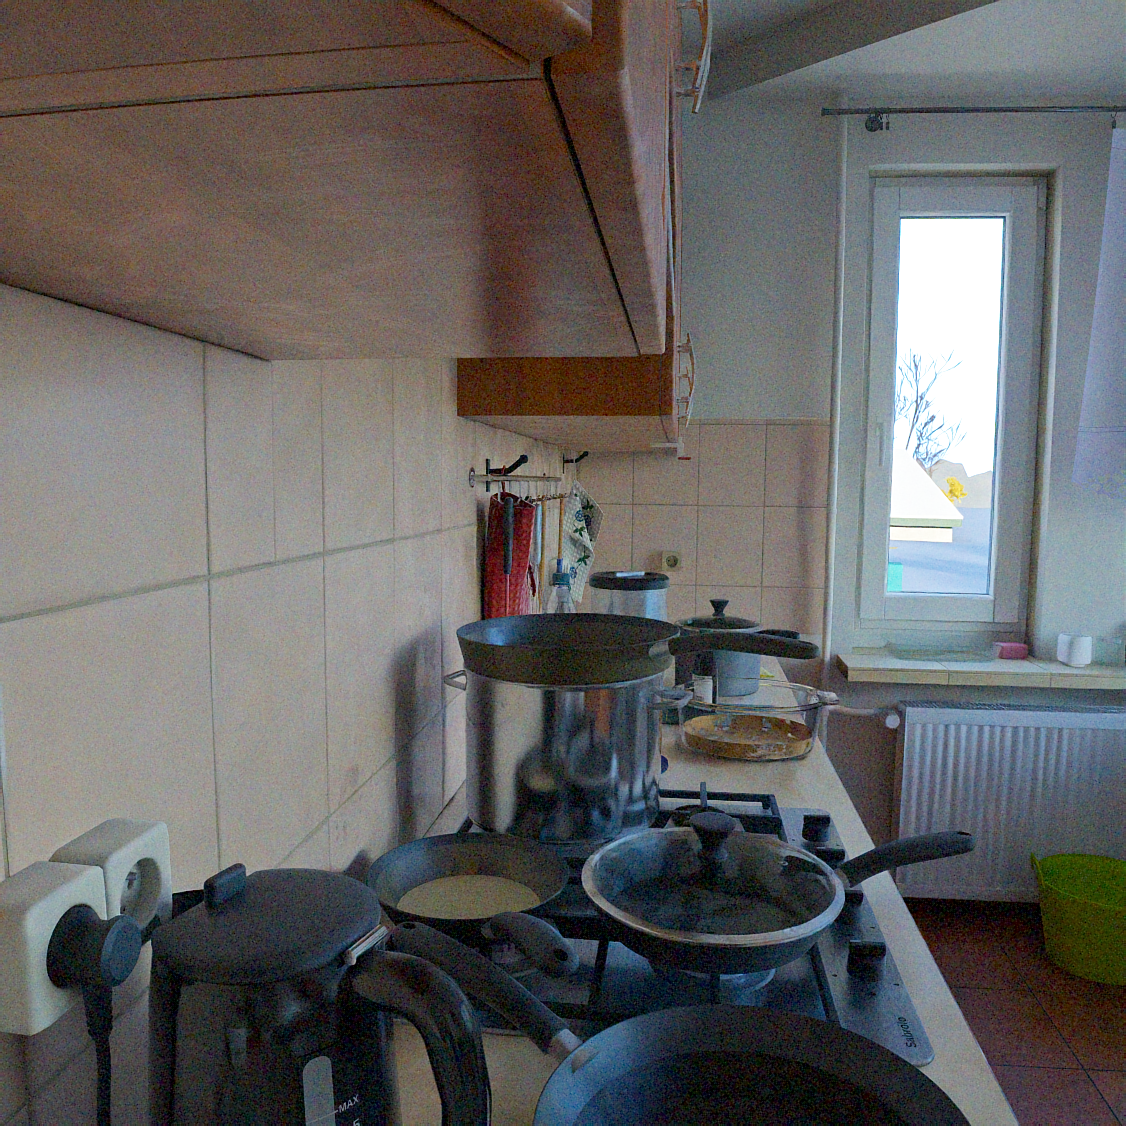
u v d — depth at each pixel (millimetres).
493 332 567
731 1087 667
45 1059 455
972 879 2672
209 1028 431
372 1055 472
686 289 2748
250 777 686
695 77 895
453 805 1292
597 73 206
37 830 451
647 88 308
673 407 1274
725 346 2750
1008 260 2710
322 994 446
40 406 447
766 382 2745
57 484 462
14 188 281
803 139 2661
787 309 2716
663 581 2089
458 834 969
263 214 314
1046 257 2698
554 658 1002
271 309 492
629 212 315
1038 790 2622
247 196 293
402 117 228
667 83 588
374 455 952
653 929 756
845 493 2746
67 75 202
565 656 1001
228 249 362
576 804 1033
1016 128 2580
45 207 302
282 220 321
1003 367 2746
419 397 1108
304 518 777
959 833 892
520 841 958
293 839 766
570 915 874
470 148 250
